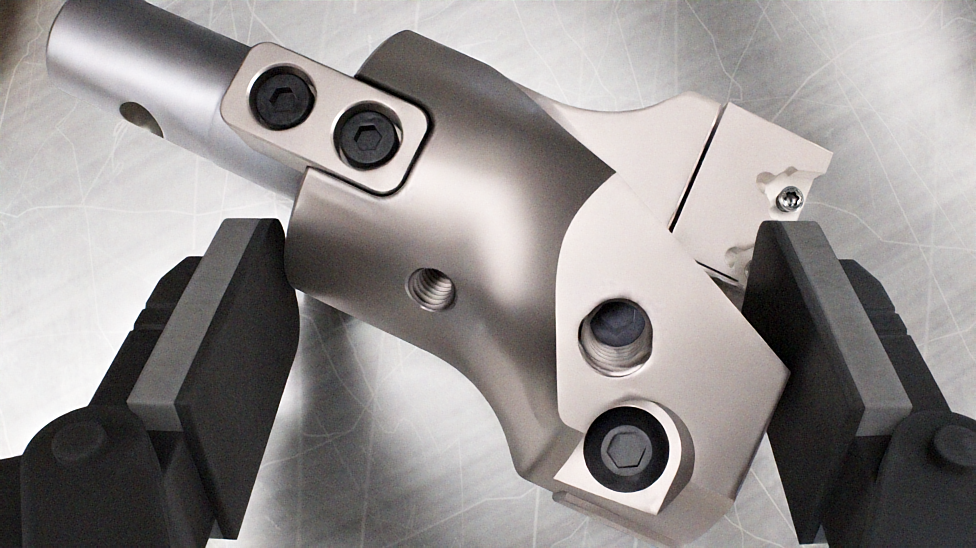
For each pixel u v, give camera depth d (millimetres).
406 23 142
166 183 139
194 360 82
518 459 104
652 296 92
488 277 96
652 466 95
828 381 82
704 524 94
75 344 136
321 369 136
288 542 133
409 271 98
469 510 134
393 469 134
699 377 91
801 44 142
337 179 97
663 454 96
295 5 142
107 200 138
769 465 135
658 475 96
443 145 97
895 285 138
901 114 141
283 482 134
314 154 97
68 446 69
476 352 102
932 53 142
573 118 117
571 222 93
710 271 115
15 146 139
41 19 142
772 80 141
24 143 139
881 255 138
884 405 76
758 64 142
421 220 96
